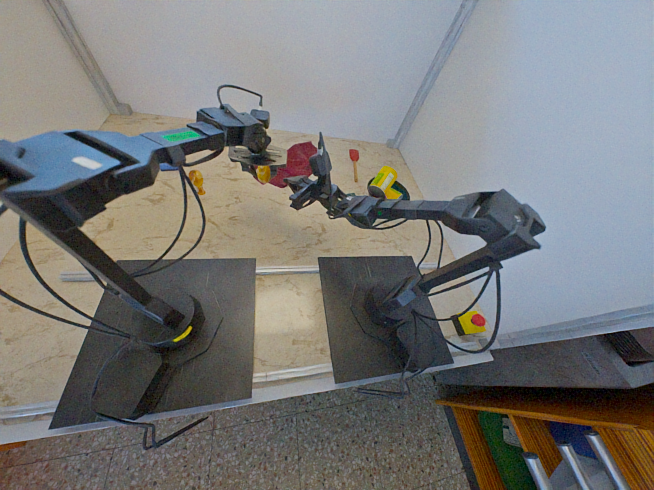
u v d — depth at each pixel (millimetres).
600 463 563
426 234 926
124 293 340
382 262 762
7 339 463
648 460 523
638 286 434
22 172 178
